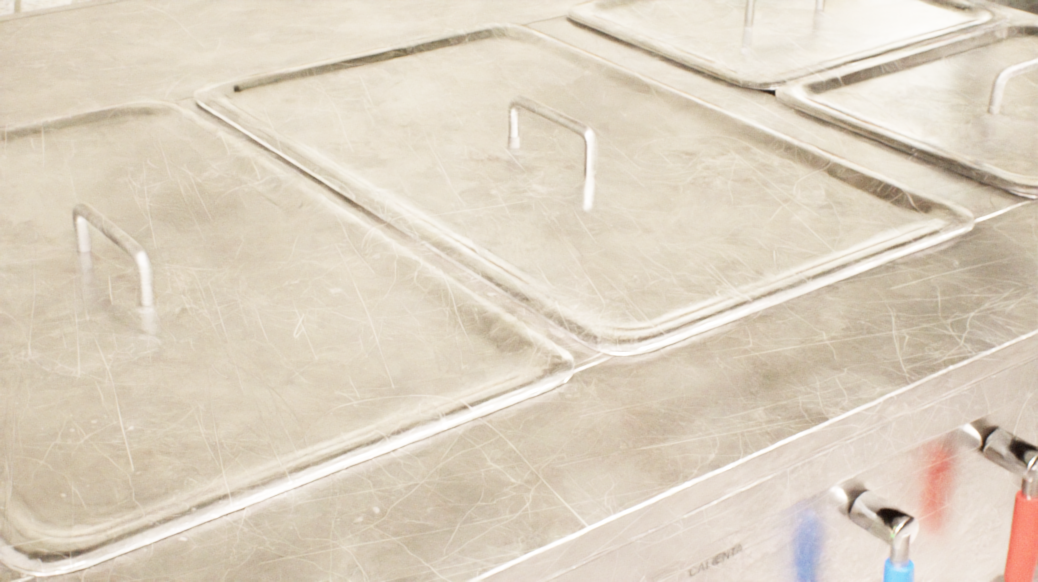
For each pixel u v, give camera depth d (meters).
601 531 0.760
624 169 1.140
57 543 0.732
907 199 1.093
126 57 1.340
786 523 0.912
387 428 0.821
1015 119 1.233
